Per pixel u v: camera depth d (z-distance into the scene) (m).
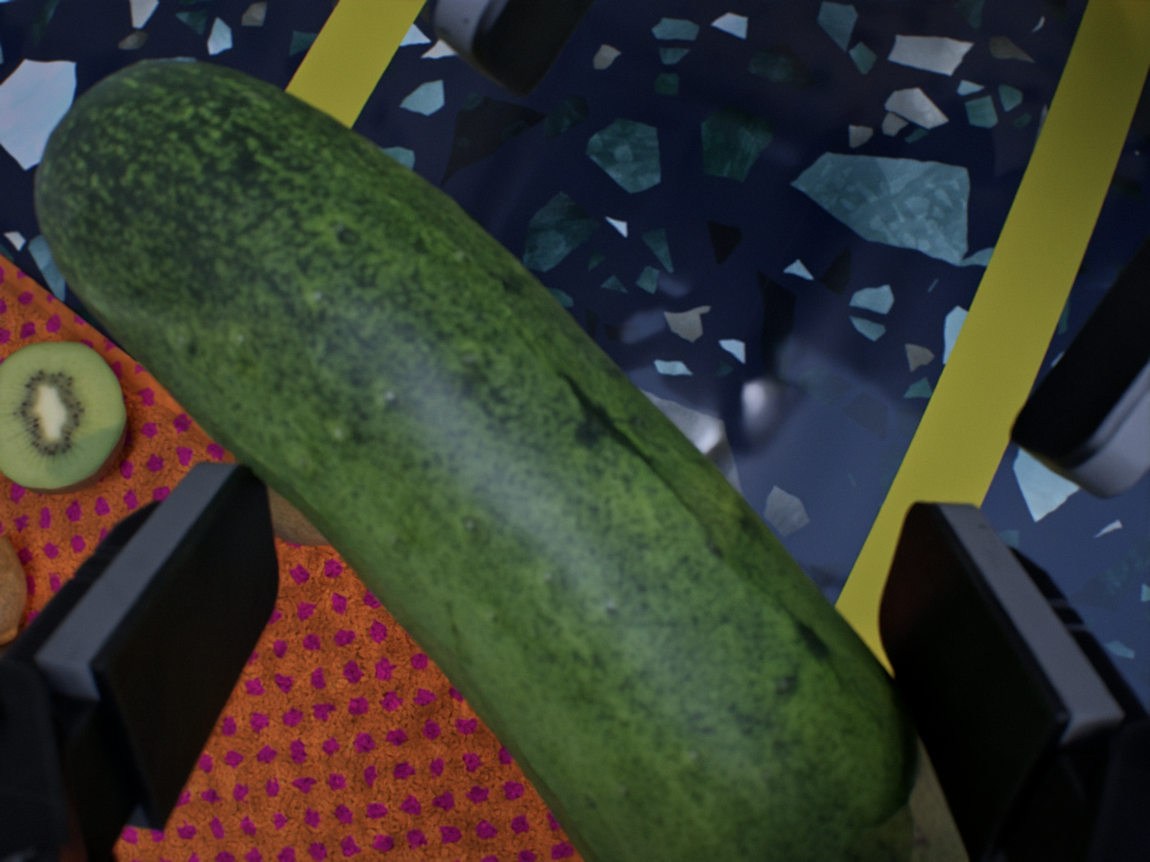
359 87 0.323
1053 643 0.070
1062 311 0.300
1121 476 0.074
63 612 0.073
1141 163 0.303
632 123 0.316
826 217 0.309
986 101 0.309
